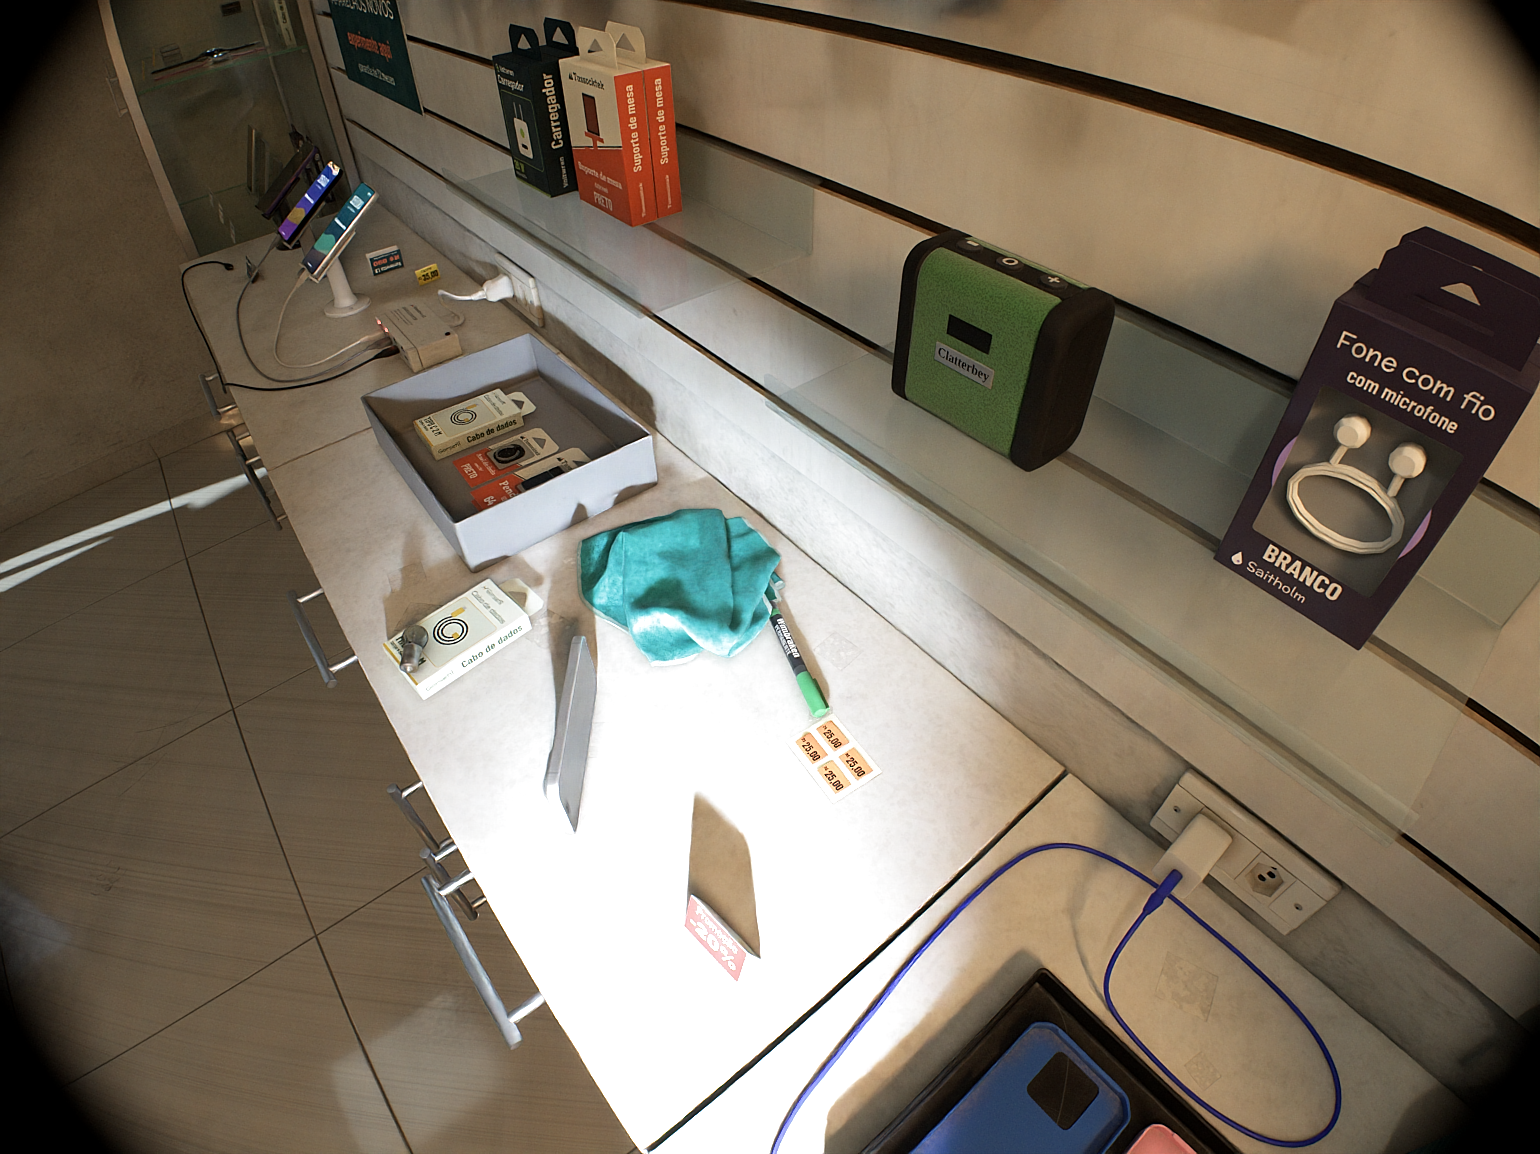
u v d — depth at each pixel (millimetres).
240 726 1564
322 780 1480
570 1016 500
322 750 1529
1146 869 570
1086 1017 481
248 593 1840
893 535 649
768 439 738
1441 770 360
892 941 538
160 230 1931
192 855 1355
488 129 925
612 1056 483
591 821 602
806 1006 506
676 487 893
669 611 714
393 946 1257
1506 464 284
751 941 537
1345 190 290
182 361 2149
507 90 626
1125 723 558
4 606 1800
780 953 531
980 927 543
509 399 998
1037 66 382
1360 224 291
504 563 805
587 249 859
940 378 388
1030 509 514
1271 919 510
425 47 969
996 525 547
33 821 1377
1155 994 505
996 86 393
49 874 1300
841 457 657
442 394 977
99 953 1205
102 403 2050
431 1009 1187
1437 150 256
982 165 423
